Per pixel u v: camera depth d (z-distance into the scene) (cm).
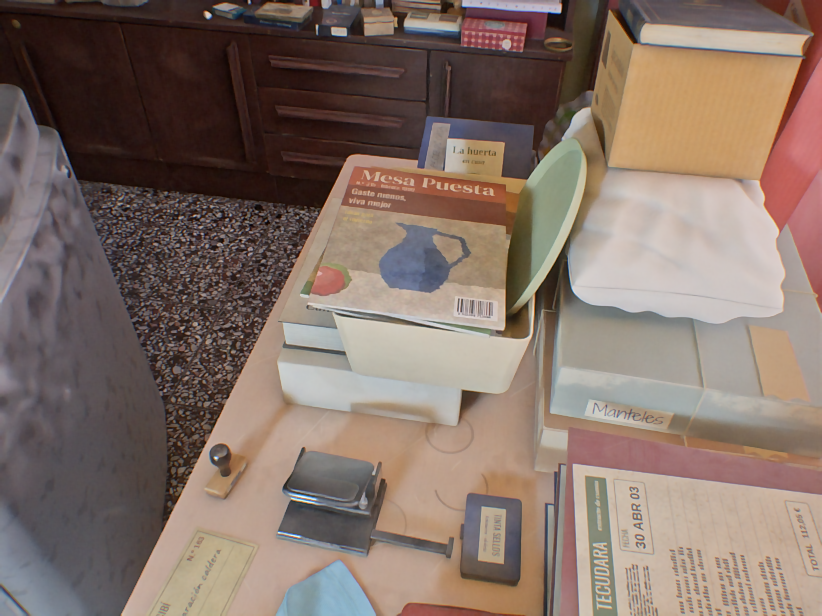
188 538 79.3
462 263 77.4
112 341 135.8
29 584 102.1
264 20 210.5
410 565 77.4
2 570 97.3
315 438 90.4
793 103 76.8
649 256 71.3
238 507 82.5
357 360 77.8
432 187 89.1
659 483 69.0
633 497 67.8
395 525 81.1
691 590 60.7
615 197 74.4
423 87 216.5
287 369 89.4
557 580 68.6
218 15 218.2
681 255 70.6
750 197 74.6
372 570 76.9
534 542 79.9
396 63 212.5
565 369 76.1
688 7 74.8
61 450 107.1
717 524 65.7
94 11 218.5
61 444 107.1
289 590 73.6
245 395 95.8
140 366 158.4
